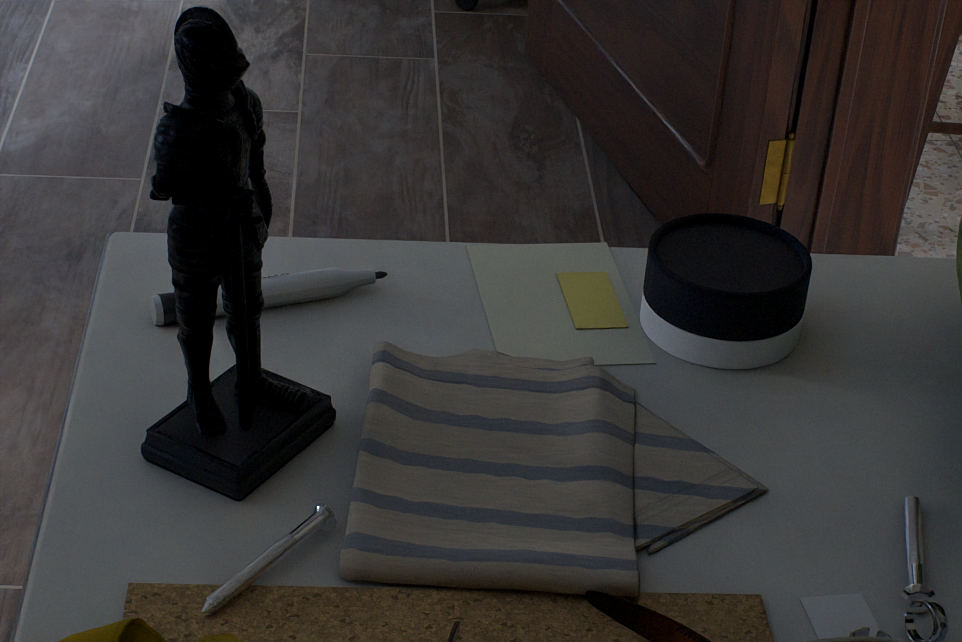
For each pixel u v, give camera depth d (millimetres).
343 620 829
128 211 2641
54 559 856
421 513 887
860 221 2435
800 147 2373
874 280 1115
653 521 900
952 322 1080
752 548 895
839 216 2429
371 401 948
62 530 873
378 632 824
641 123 2711
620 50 2756
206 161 836
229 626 821
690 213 2581
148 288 1057
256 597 838
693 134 2542
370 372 1000
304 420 932
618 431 950
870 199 2418
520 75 3103
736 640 834
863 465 957
